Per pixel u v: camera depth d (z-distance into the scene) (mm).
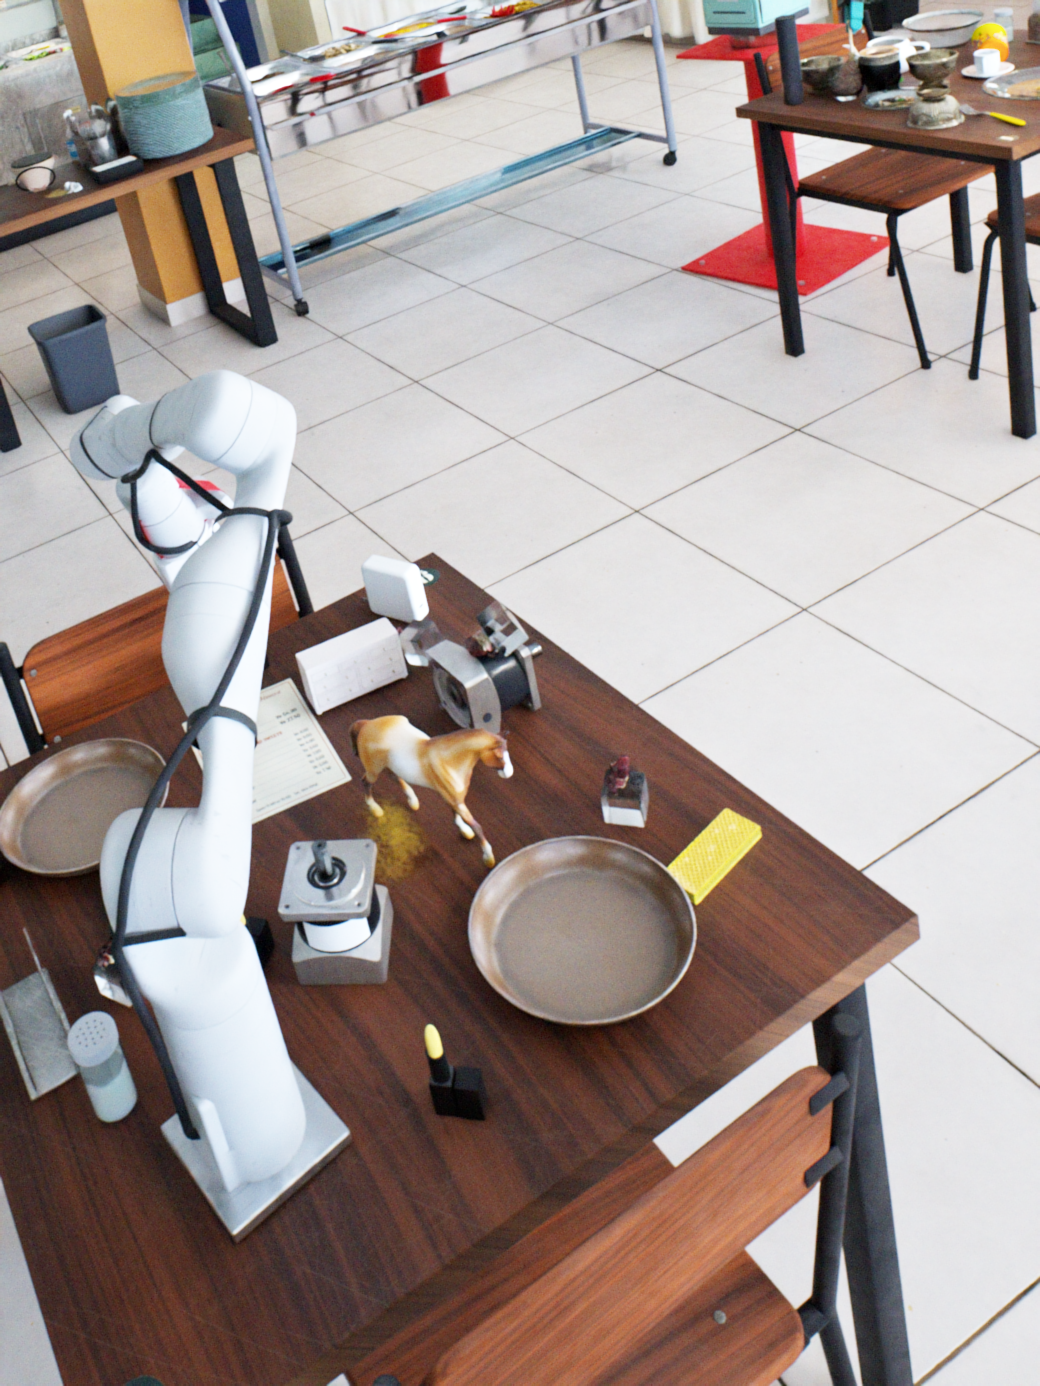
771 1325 1154
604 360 3924
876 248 4181
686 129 5811
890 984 1894
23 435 4394
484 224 5272
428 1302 987
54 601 3380
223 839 998
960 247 3885
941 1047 1793
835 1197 1085
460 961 1232
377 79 4746
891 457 3115
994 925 1942
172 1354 974
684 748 1415
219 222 5020
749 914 1207
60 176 4541
